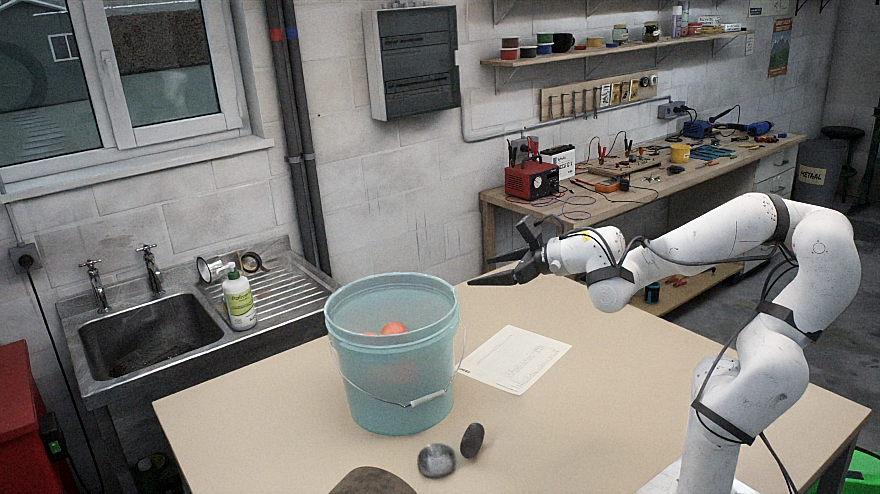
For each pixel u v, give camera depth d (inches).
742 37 157.58
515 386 59.37
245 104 88.34
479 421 54.84
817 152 182.92
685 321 133.77
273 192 89.78
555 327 69.35
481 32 104.83
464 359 64.35
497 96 111.16
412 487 47.78
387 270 107.02
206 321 77.71
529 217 45.18
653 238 157.40
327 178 94.63
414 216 107.31
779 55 172.59
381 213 102.82
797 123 192.62
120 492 87.79
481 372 61.95
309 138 88.57
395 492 45.80
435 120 104.16
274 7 80.02
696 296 144.09
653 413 54.25
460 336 68.79
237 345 68.92
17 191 68.95
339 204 97.26
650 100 138.74
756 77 167.89
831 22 188.99
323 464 50.74
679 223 155.77
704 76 151.30
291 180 91.01
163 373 64.39
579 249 42.75
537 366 62.33
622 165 121.78
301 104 86.39
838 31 192.23
